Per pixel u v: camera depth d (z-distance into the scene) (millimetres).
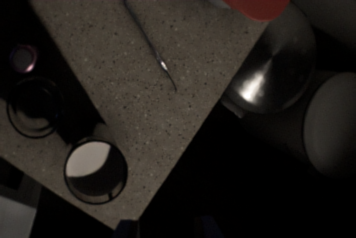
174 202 1532
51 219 1437
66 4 481
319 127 1002
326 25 1111
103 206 531
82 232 1470
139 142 528
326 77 1042
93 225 1476
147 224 1522
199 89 535
